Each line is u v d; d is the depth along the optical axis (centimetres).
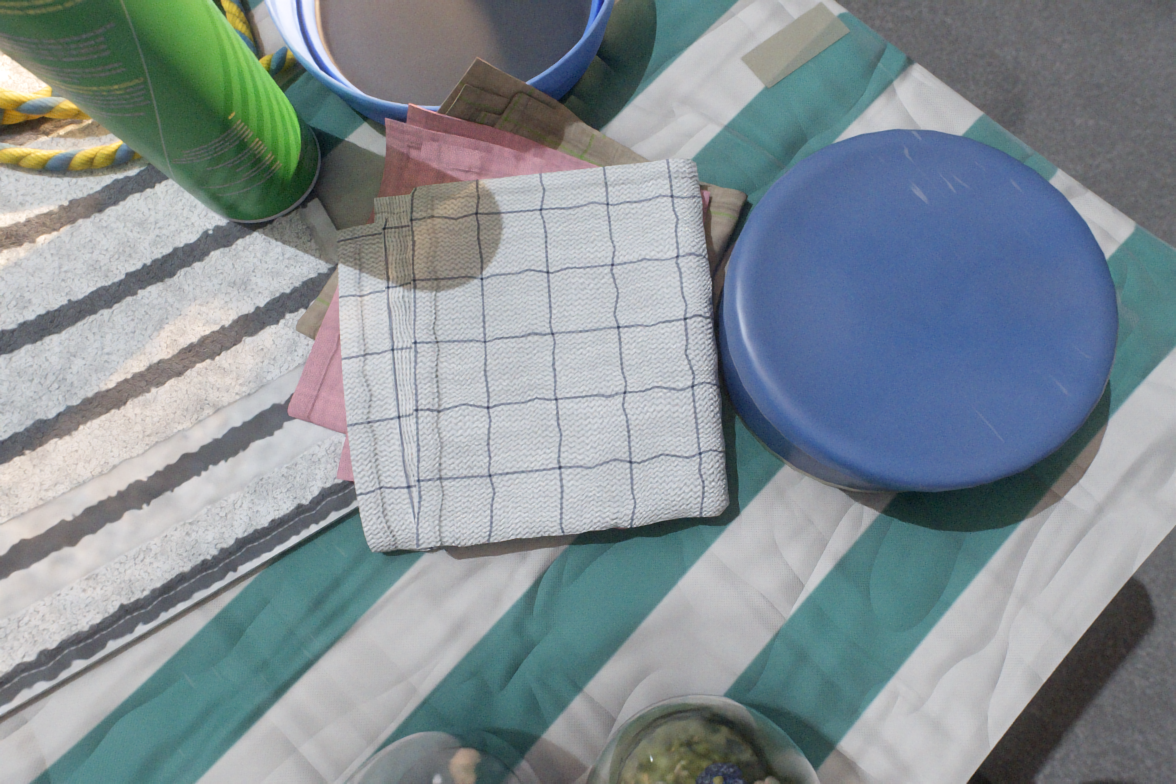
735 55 36.3
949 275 27.3
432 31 36.2
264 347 32.6
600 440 29.6
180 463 31.5
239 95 27.7
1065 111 118.1
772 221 27.7
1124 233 33.8
